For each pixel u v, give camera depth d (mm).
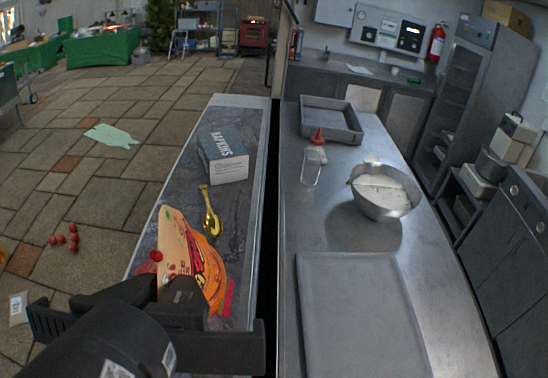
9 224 1671
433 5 2246
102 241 1769
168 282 203
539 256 1143
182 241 240
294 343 580
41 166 2308
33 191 2018
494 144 1803
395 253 819
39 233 1690
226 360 128
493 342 1382
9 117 3140
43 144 2621
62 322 118
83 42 4633
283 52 1271
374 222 918
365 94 2544
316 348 564
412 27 2363
